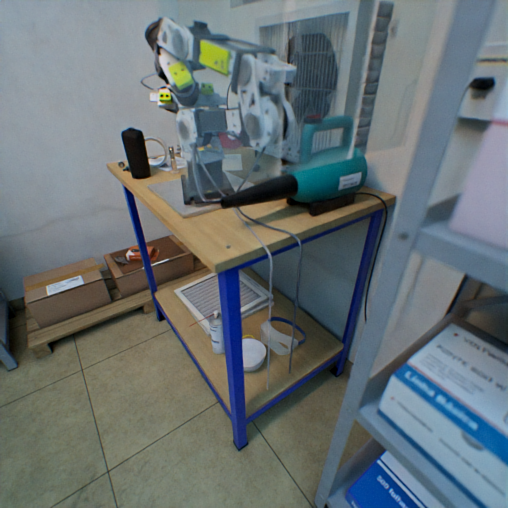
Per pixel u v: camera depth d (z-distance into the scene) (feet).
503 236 0.913
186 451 3.104
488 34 1.721
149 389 3.708
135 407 3.513
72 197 4.665
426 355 1.587
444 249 1.001
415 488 2.393
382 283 1.253
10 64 3.630
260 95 1.739
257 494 2.784
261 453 3.080
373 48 2.136
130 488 2.835
